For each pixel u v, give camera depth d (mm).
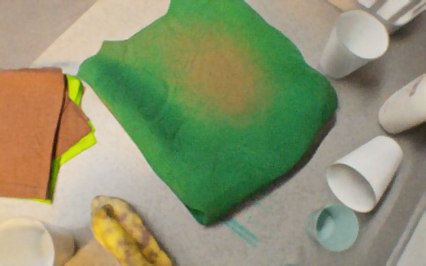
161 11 506
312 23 514
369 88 485
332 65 447
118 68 451
